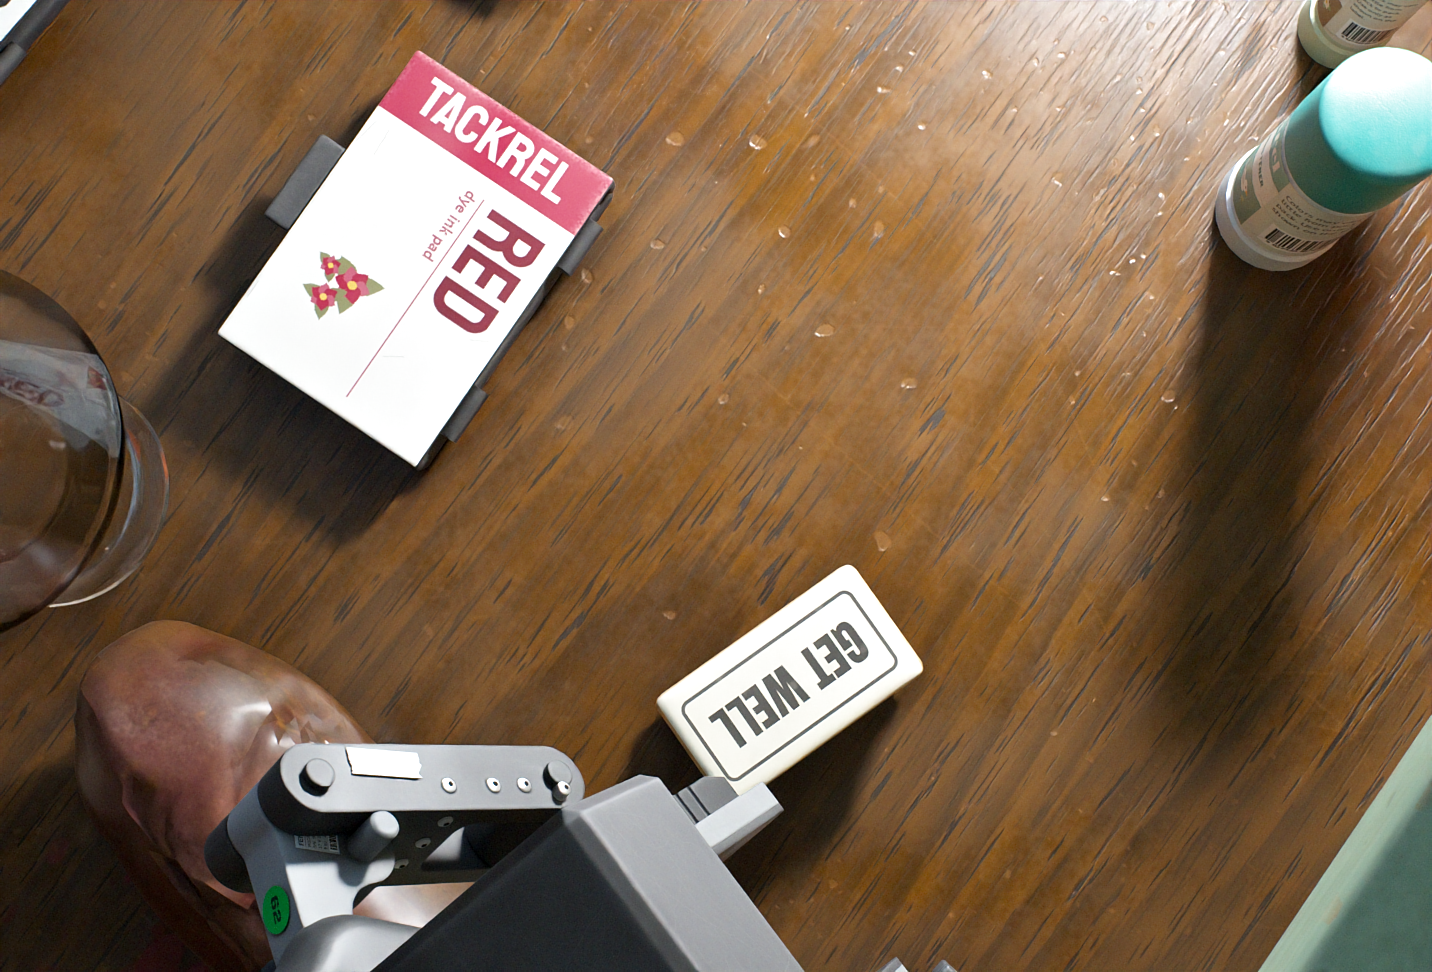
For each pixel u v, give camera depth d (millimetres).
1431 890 266
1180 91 560
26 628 541
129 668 488
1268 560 546
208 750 480
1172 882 537
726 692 512
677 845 194
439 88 540
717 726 512
